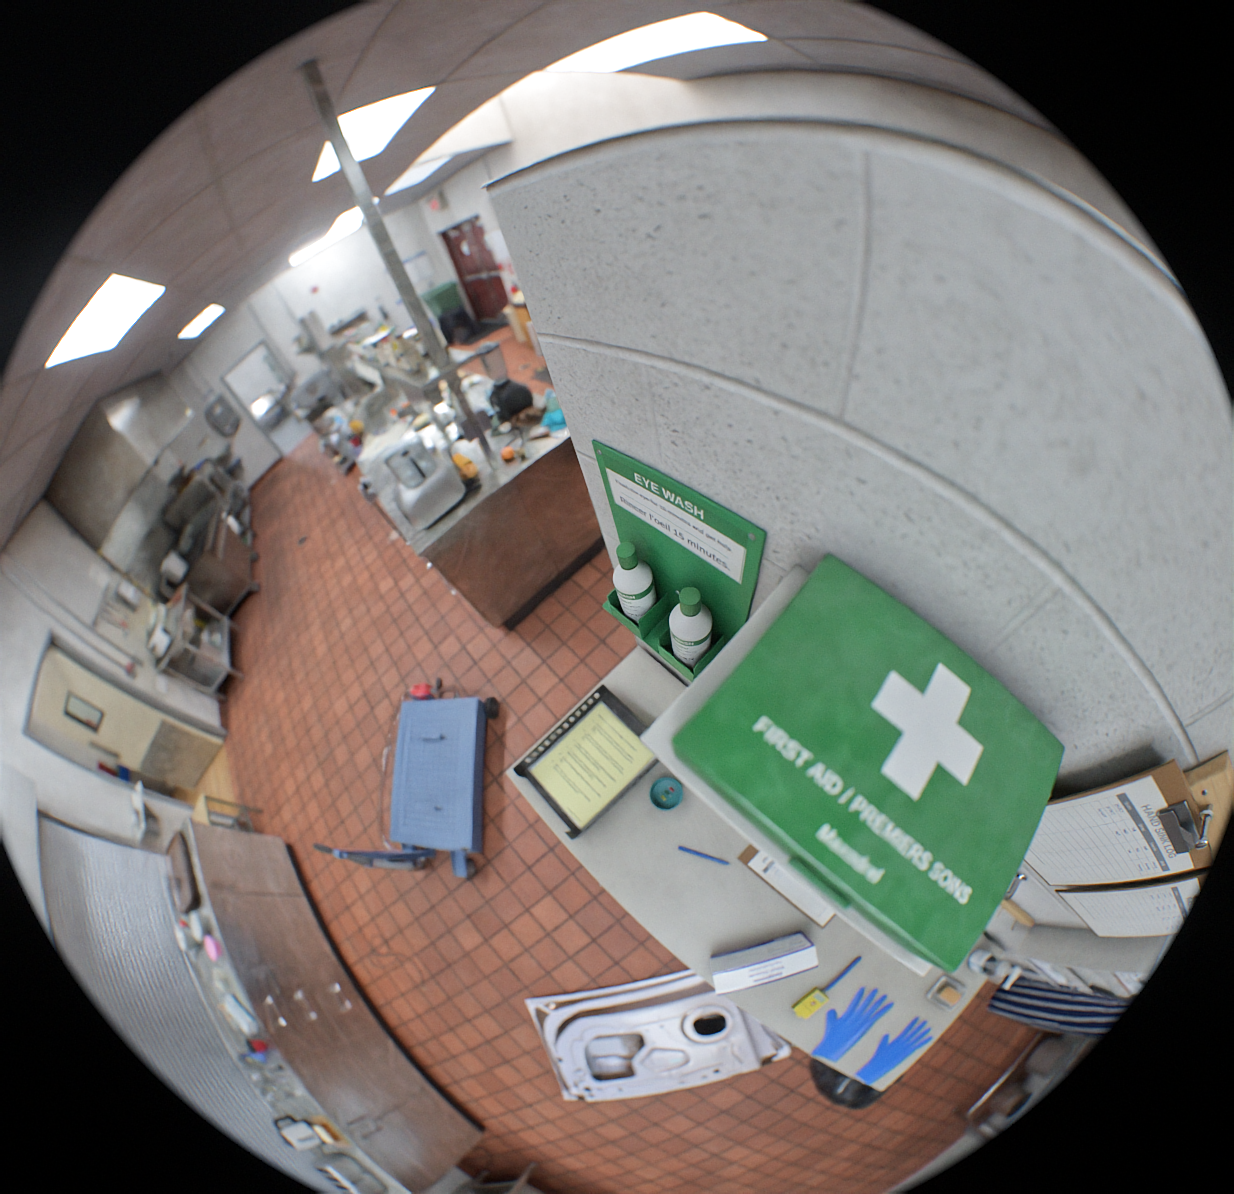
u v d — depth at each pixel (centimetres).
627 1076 93.3
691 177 14.5
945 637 23.9
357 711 227.8
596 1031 105.1
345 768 207.5
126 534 193.2
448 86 58.1
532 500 188.1
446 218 396.2
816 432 25.0
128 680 143.1
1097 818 12.0
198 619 286.1
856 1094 41.7
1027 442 11.9
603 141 14.2
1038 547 14.6
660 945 134.6
